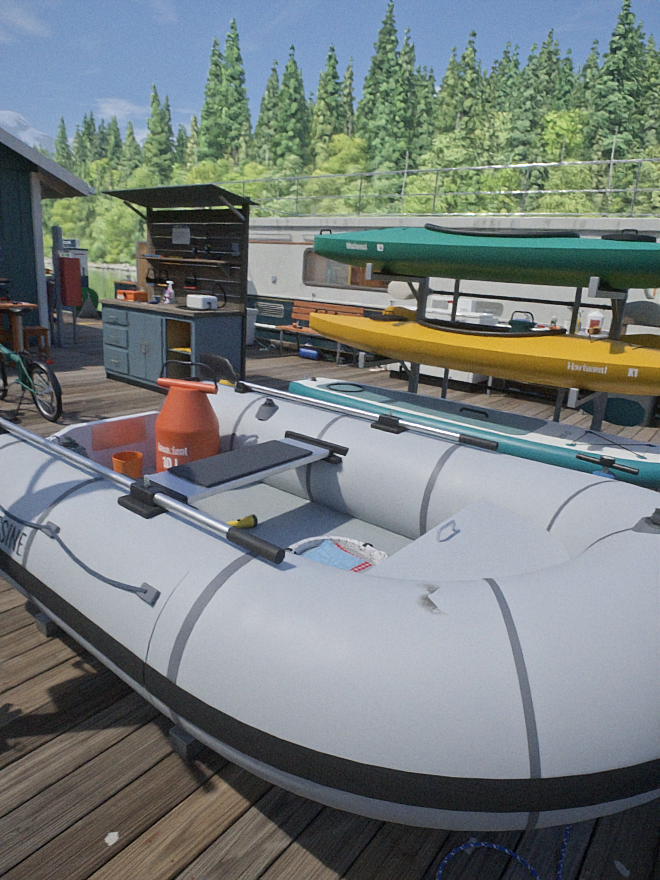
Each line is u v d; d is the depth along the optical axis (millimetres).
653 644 871
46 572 1307
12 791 1401
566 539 1468
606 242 2979
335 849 1321
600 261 2930
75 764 1495
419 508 1930
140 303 5828
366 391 4390
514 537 1506
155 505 1317
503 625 901
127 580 1156
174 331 5641
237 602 1030
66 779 1448
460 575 1291
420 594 992
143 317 5697
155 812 1380
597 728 816
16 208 7629
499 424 3644
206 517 1204
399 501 1977
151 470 2517
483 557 1384
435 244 3429
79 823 1335
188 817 1374
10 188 7511
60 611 1269
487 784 815
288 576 1071
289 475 2293
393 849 1329
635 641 871
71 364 7104
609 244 2940
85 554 1250
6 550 1428
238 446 2453
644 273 2872
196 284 5949
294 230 9495
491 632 894
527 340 3328
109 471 1423
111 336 6065
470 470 1876
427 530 1935
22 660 1869
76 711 1675
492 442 1933
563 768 811
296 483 2285
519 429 3552
